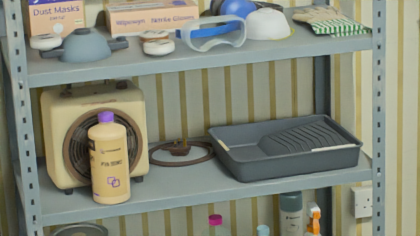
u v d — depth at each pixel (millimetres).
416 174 3318
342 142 2826
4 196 3005
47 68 2527
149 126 3055
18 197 2993
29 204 2564
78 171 2683
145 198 2654
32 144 2524
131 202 2633
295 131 2954
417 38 3188
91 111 2640
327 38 2681
